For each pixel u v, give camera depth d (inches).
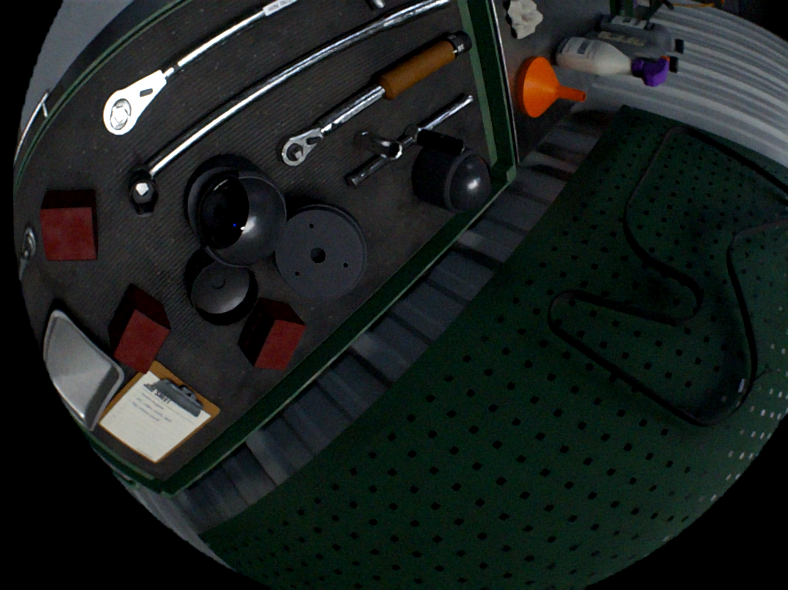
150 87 9.60
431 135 19.28
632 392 14.87
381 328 23.92
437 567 10.83
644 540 7.20
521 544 10.28
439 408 17.35
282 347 16.12
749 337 13.19
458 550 10.73
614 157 28.11
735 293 15.78
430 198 21.64
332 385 21.02
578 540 9.41
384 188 20.71
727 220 20.10
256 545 10.70
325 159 17.33
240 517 12.45
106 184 9.73
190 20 10.37
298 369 19.69
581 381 16.38
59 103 6.16
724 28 49.47
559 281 21.35
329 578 9.19
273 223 12.20
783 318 12.69
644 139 31.37
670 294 18.15
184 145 11.36
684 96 34.70
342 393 20.48
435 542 11.34
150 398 12.35
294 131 15.63
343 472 15.22
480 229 28.42
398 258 23.44
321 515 13.10
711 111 32.00
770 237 17.35
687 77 38.28
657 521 8.04
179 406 13.76
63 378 6.99
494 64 22.46
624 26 31.49
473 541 11.05
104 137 9.17
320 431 18.84
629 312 17.54
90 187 9.12
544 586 7.07
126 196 10.58
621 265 20.80
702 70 38.25
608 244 22.24
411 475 14.67
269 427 19.35
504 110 24.49
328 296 14.70
